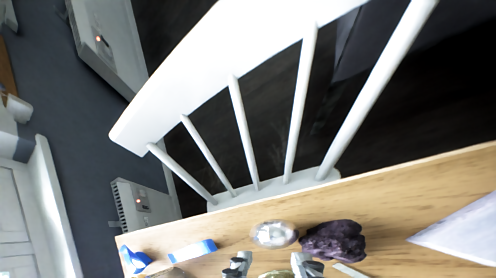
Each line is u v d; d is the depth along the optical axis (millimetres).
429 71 511
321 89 655
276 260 237
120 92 795
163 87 196
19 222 518
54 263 561
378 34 334
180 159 1096
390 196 165
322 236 172
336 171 372
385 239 172
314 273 97
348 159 643
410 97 538
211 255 299
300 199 209
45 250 559
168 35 1000
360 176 176
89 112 659
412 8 133
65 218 478
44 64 540
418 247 160
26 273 509
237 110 236
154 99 210
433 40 347
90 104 671
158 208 792
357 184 177
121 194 624
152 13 1039
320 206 198
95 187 616
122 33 815
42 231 563
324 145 677
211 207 567
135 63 867
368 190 173
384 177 166
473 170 137
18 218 518
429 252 157
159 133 269
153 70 1105
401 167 159
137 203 662
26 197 543
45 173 469
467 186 140
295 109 230
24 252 512
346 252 162
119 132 246
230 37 157
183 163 1087
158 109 225
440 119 513
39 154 474
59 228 476
